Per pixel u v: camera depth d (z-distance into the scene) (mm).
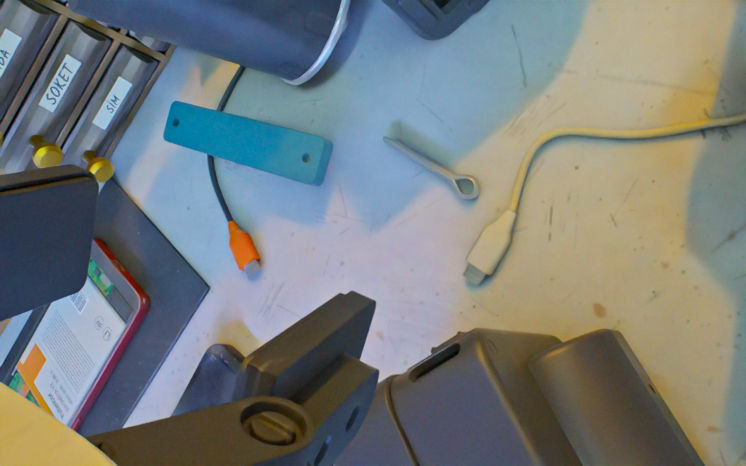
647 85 276
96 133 421
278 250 365
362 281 334
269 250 368
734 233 251
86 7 287
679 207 263
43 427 70
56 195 144
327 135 360
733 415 243
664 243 263
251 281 372
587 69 290
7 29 353
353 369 120
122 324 407
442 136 323
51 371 436
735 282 249
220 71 411
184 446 83
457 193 309
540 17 306
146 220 421
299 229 360
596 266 276
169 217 414
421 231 321
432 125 327
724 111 259
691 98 266
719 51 264
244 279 375
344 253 342
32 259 145
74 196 149
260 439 90
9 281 141
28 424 70
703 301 253
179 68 431
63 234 150
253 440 88
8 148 399
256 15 304
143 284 414
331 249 347
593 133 281
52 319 444
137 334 410
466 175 307
